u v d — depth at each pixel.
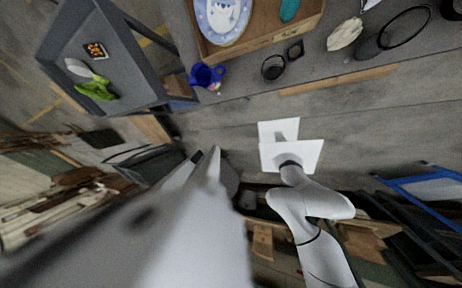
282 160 0.542
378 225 1.069
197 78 0.407
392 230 1.060
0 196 3.714
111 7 0.352
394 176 1.192
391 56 0.294
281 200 0.321
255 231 1.214
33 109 2.632
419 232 1.069
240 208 2.058
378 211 1.384
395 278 1.026
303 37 0.315
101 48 0.448
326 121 1.018
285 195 0.327
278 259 1.284
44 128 3.312
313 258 0.230
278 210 0.320
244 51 0.360
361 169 1.248
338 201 0.269
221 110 1.246
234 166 1.892
